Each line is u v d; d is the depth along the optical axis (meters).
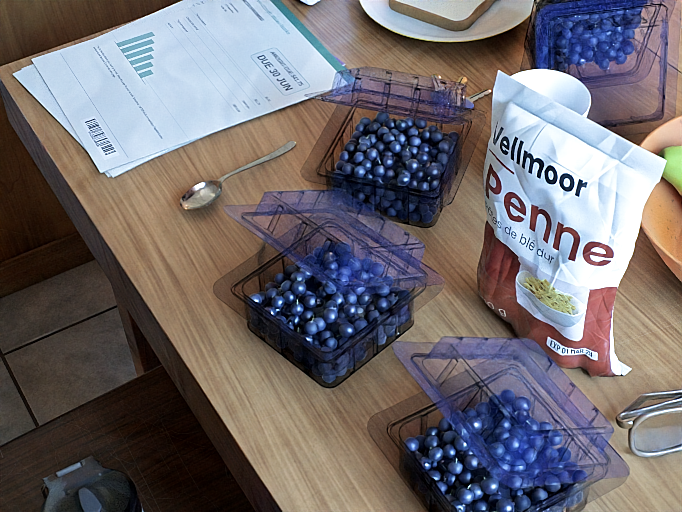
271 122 1.169
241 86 1.208
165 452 1.251
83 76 1.230
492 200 0.888
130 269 1.031
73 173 1.125
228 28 1.283
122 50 1.261
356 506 0.851
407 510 0.847
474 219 1.060
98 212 1.085
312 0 1.307
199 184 1.093
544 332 0.919
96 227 1.072
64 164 1.135
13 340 1.981
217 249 1.045
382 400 0.919
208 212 1.079
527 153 0.831
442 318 0.977
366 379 0.934
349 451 0.886
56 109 1.194
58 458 1.250
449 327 0.970
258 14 1.300
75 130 1.166
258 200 1.088
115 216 1.080
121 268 1.038
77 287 2.064
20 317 2.018
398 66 1.228
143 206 1.088
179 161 1.132
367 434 0.896
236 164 1.126
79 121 1.176
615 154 0.799
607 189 0.804
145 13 1.853
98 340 1.974
